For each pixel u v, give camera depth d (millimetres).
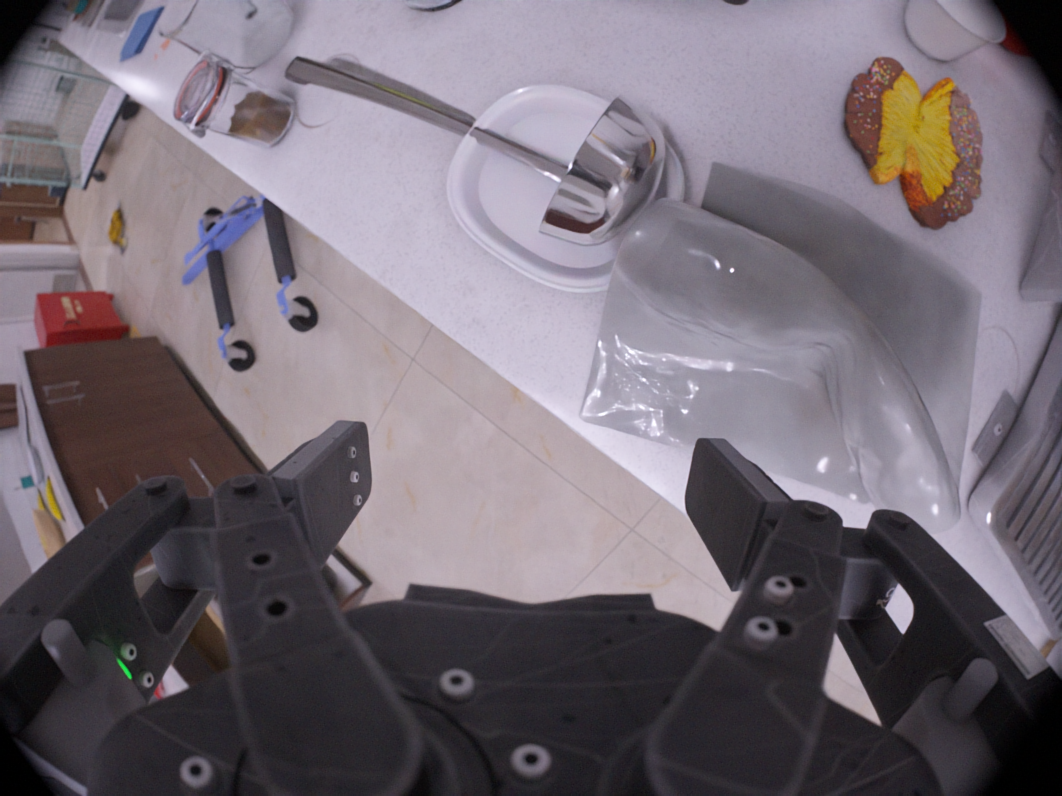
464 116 237
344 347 1338
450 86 236
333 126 266
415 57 239
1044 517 130
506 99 213
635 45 199
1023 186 124
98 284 1993
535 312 244
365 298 1288
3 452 895
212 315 1543
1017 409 150
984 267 152
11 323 1261
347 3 247
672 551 1123
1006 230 139
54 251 1886
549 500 1207
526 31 215
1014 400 153
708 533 93
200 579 60
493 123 220
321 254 1318
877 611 56
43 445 782
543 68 218
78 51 513
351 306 1308
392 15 238
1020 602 153
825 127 175
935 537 184
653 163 152
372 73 250
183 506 60
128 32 382
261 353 1467
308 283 1350
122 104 1509
